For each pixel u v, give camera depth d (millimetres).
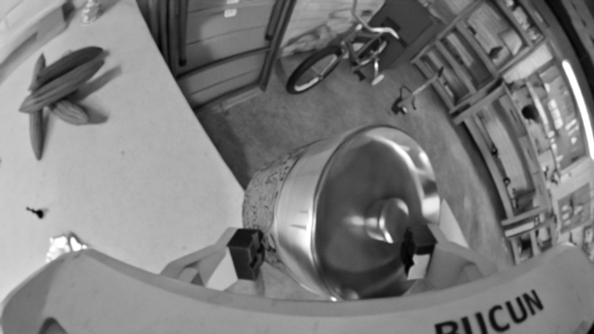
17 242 126
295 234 74
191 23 636
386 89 1892
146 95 325
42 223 174
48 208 189
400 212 84
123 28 346
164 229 271
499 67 1817
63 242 177
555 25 747
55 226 188
